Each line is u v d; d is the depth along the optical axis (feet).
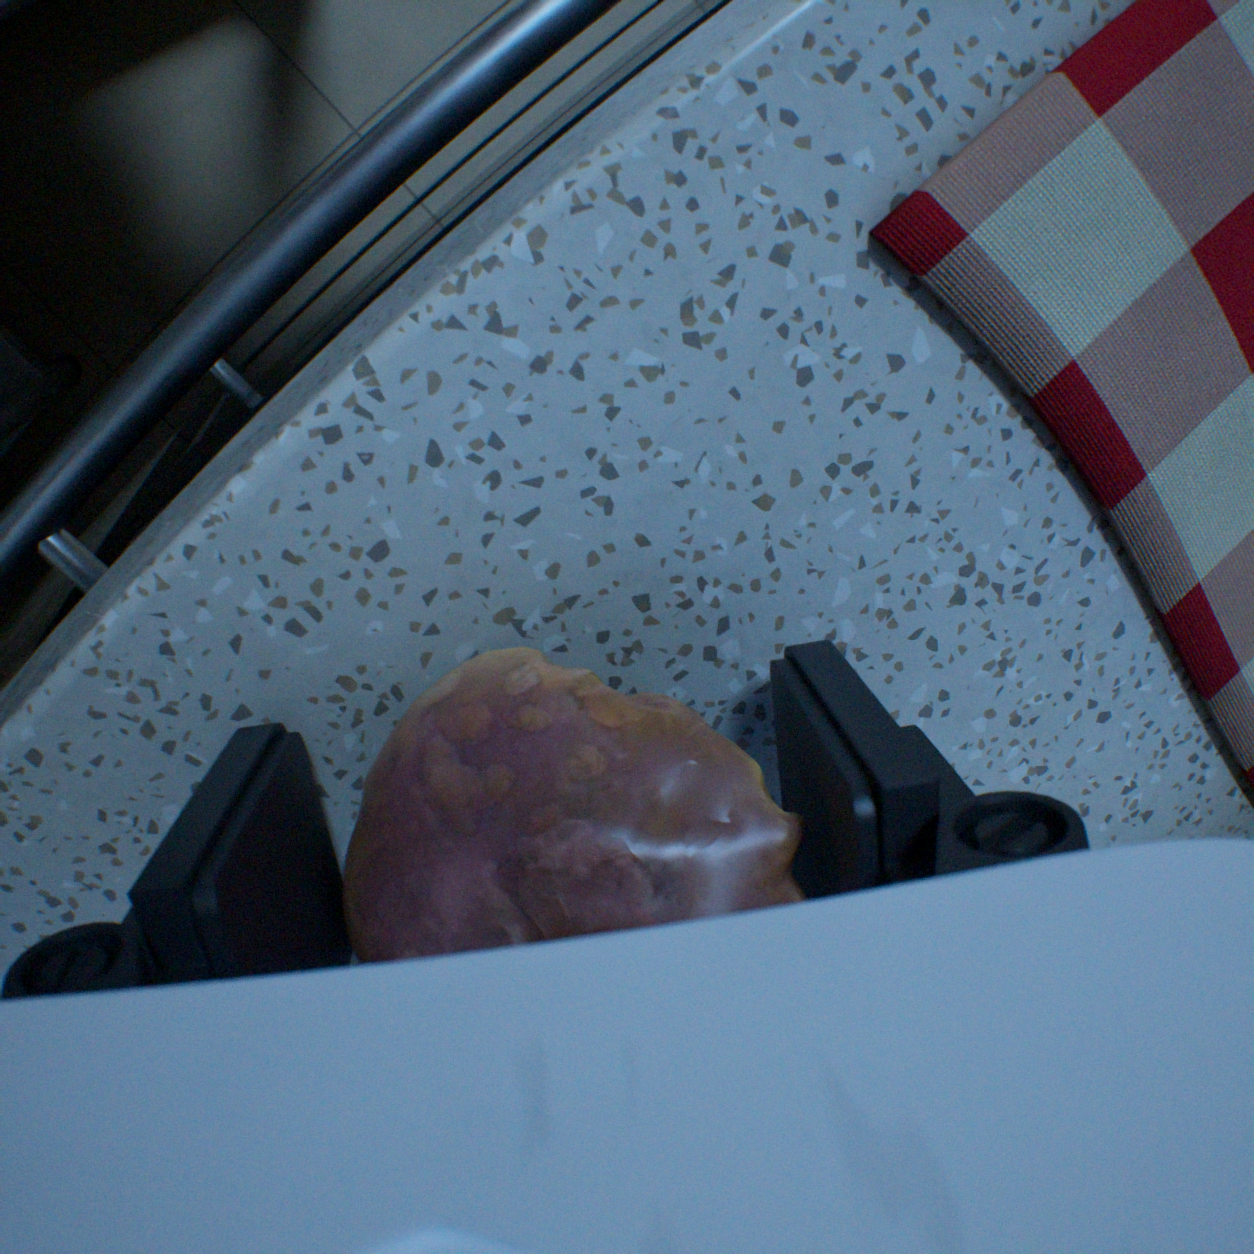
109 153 2.504
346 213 0.744
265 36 2.477
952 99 0.353
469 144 2.740
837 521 0.420
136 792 0.399
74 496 0.785
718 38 0.355
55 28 2.320
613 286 0.358
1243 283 0.404
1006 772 0.503
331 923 0.383
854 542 0.426
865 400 0.399
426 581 0.390
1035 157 0.360
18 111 2.387
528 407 0.370
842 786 0.297
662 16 2.230
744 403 0.389
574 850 0.331
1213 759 0.542
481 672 0.380
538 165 0.412
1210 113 0.366
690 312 0.369
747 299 0.371
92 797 0.395
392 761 0.377
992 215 0.367
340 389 0.353
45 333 2.665
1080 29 0.350
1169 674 0.503
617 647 0.421
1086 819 0.534
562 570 0.401
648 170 0.343
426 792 0.361
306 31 2.498
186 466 1.459
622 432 0.383
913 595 0.444
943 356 0.398
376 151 0.728
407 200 2.769
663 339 0.371
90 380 2.757
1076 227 0.376
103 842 0.405
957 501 0.429
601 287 0.357
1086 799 0.527
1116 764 0.522
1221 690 0.505
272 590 0.377
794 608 0.433
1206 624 0.482
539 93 2.276
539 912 0.342
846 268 0.374
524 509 0.387
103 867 0.410
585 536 0.397
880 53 0.341
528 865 0.336
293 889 0.346
